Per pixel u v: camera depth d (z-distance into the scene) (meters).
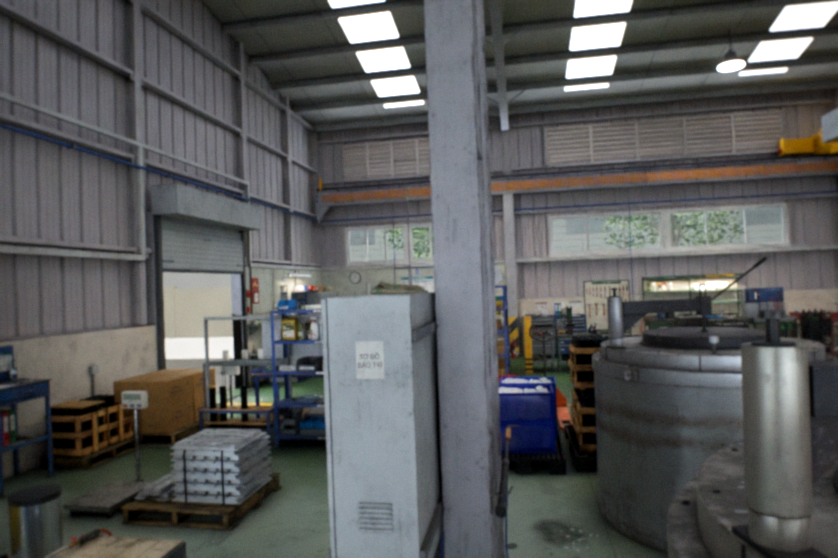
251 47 11.552
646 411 3.787
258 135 12.167
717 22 10.781
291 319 6.728
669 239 13.690
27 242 6.125
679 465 3.630
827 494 1.277
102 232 7.476
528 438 5.570
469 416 2.309
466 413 2.311
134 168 8.042
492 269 3.335
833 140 11.806
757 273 13.418
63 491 5.310
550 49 11.712
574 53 11.767
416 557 1.919
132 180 8.047
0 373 5.699
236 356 10.819
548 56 11.862
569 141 14.143
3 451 5.215
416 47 11.620
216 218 9.229
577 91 13.463
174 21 9.245
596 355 4.570
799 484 0.989
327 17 10.301
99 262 7.396
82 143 7.002
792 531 0.991
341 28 10.955
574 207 14.218
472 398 2.307
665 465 3.690
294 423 6.636
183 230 8.969
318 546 4.017
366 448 1.953
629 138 13.906
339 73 12.597
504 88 12.090
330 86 13.161
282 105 13.121
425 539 2.003
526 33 11.157
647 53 11.854
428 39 2.348
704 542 1.273
